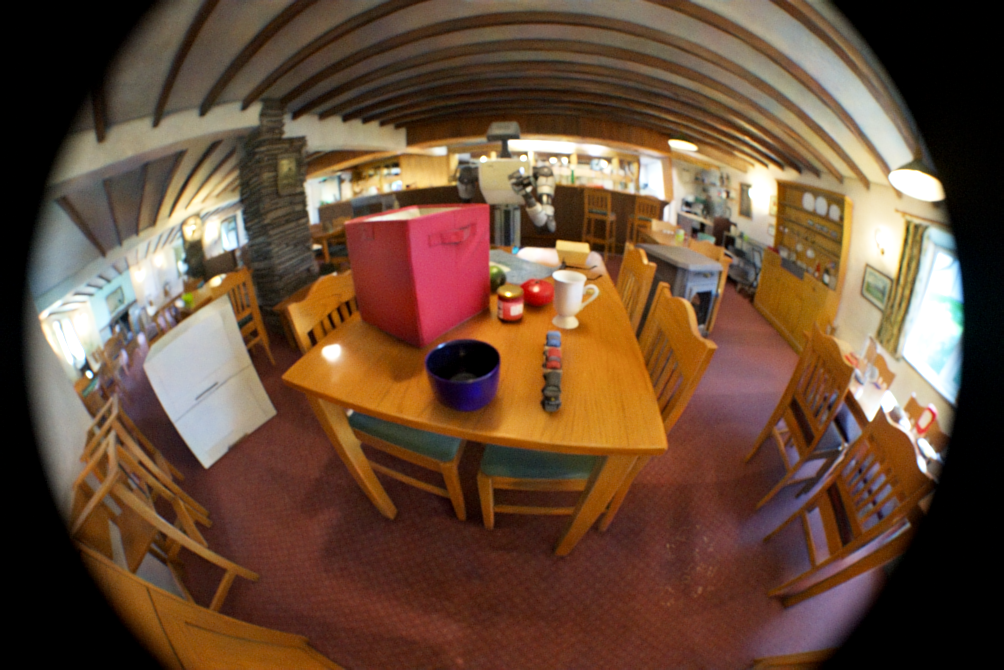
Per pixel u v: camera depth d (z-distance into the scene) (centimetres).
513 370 55.8
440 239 57.3
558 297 67.2
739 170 266.2
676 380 53.8
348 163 443.3
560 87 212.7
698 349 45.6
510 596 61.9
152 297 147.8
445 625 49.7
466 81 201.3
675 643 23.0
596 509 53.5
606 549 74.7
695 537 65.8
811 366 51.0
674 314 59.8
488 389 42.5
